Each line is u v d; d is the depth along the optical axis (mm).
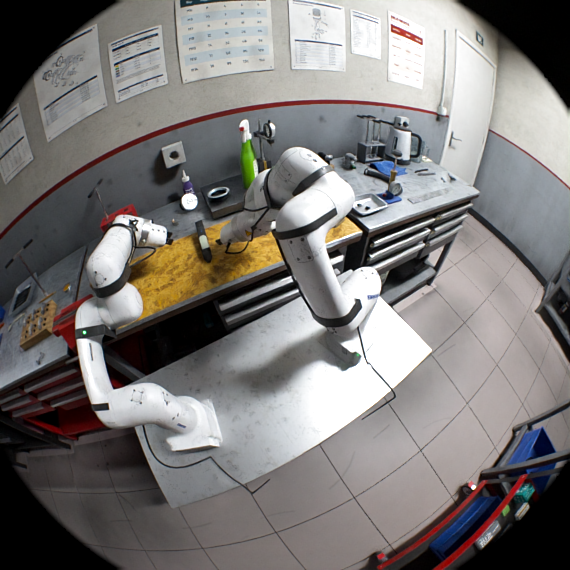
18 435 520
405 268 1603
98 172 672
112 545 414
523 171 1402
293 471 975
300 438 523
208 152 883
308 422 550
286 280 755
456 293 1648
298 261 377
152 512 719
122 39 316
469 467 801
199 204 916
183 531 670
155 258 717
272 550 637
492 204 2027
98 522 516
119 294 368
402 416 1120
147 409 324
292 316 762
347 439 1075
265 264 673
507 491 475
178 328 1363
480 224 2294
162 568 410
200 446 445
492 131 1526
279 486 919
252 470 467
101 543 385
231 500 854
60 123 413
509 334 1340
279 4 441
